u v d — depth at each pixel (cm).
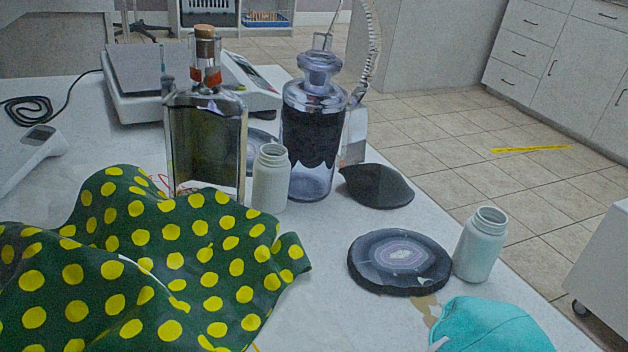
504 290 52.2
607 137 286.4
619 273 149.8
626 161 285.4
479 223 49.2
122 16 142.9
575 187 255.7
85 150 65.1
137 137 70.0
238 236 49.3
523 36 326.2
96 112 75.0
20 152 56.5
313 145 55.4
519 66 333.1
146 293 37.8
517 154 281.3
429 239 56.1
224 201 52.0
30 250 38.6
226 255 48.0
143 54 81.1
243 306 44.5
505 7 346.9
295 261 48.6
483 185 244.0
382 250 53.3
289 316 45.1
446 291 50.8
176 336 35.1
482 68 373.7
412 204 64.5
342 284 49.7
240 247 48.0
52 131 59.8
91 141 67.3
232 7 386.8
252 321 43.4
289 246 49.9
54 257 38.1
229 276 47.0
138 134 70.8
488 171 257.8
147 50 83.1
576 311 171.5
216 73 46.7
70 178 59.1
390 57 320.4
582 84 294.5
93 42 125.3
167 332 35.2
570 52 297.7
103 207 49.1
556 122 322.6
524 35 325.1
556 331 48.0
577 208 236.8
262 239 47.6
